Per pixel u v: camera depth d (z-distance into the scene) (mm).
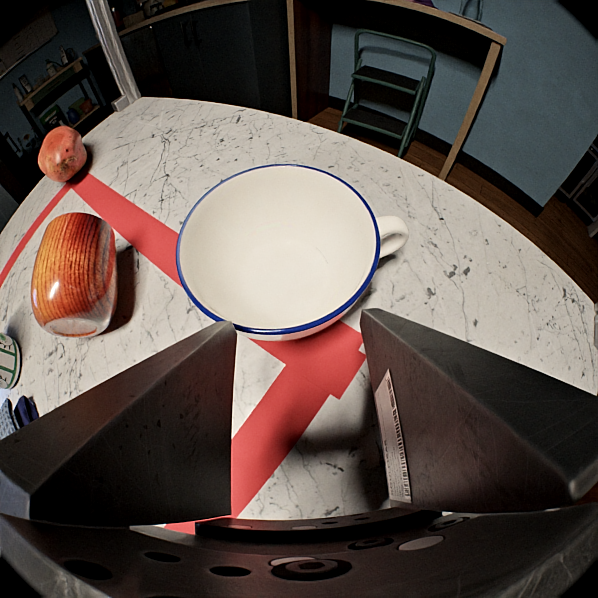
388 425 71
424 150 1359
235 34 762
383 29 840
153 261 207
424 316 184
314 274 189
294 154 253
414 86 905
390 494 64
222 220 170
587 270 1041
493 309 185
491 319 181
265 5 639
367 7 721
